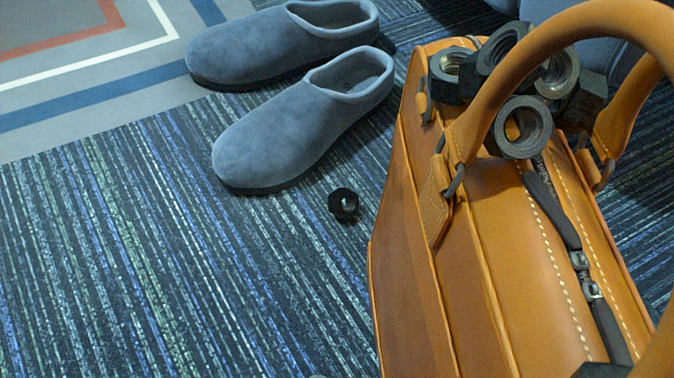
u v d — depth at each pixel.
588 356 0.227
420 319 0.368
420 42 0.821
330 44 0.747
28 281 0.565
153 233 0.605
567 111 0.293
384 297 0.480
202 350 0.530
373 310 0.530
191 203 0.631
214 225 0.615
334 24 0.809
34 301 0.552
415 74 0.381
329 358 0.530
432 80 0.313
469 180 0.301
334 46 0.752
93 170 0.654
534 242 0.262
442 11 0.870
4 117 0.696
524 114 0.281
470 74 0.294
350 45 0.762
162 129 0.697
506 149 0.270
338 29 0.742
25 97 0.718
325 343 0.539
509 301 0.257
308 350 0.534
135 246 0.595
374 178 0.664
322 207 0.635
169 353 0.527
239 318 0.550
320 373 0.521
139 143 0.682
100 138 0.684
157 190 0.640
